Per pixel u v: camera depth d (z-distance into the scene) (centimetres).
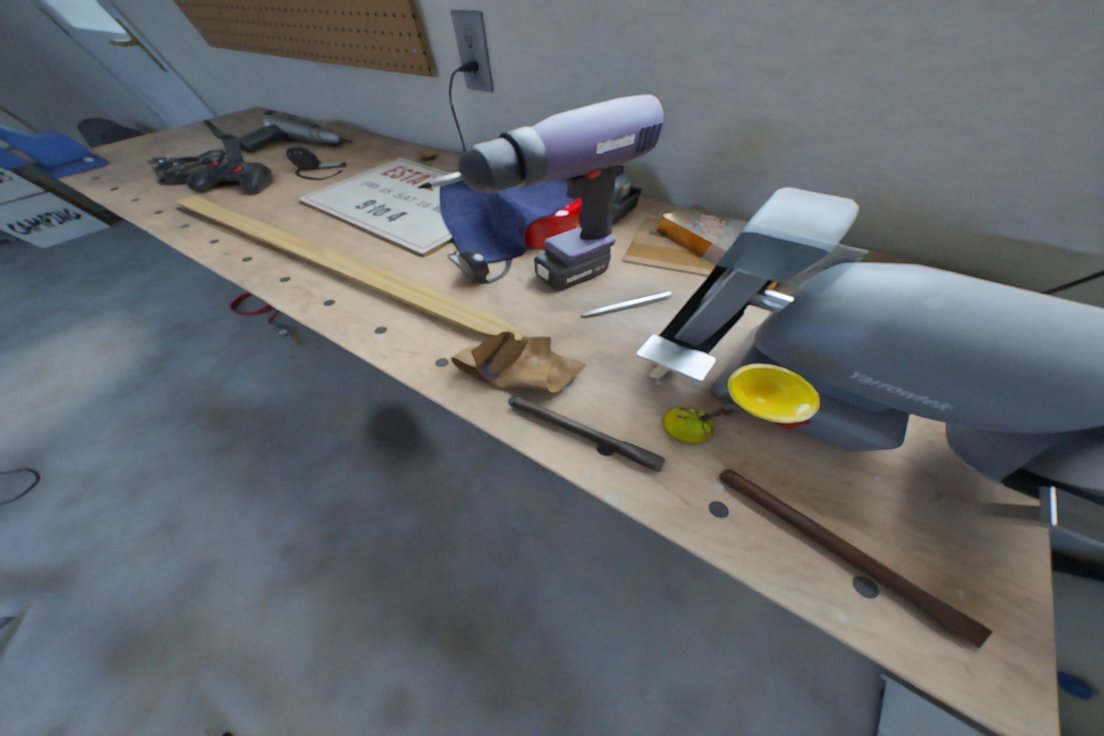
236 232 56.0
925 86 32.8
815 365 22.4
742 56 37.6
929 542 25.0
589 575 90.0
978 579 23.5
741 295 20.6
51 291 175.6
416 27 52.8
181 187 67.6
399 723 74.0
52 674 81.1
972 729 58.0
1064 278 40.0
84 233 209.7
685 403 33.0
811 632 81.2
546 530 97.1
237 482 109.0
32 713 77.0
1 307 168.8
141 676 80.3
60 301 170.2
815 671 77.0
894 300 18.5
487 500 102.9
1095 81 27.9
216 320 157.5
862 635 21.9
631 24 40.2
